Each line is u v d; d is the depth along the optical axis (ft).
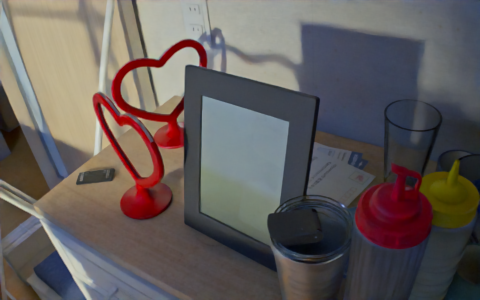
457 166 1.152
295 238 1.319
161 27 3.119
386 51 2.251
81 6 3.257
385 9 2.115
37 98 4.677
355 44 2.337
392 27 2.150
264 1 2.506
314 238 1.326
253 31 2.683
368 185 2.271
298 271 1.316
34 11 3.697
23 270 5.128
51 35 3.754
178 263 1.973
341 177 2.338
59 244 2.500
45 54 4.012
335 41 2.398
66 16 3.450
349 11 2.239
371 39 2.262
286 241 1.325
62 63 3.916
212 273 1.907
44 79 4.315
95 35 3.370
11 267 5.553
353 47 2.355
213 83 1.750
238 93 1.683
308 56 2.563
